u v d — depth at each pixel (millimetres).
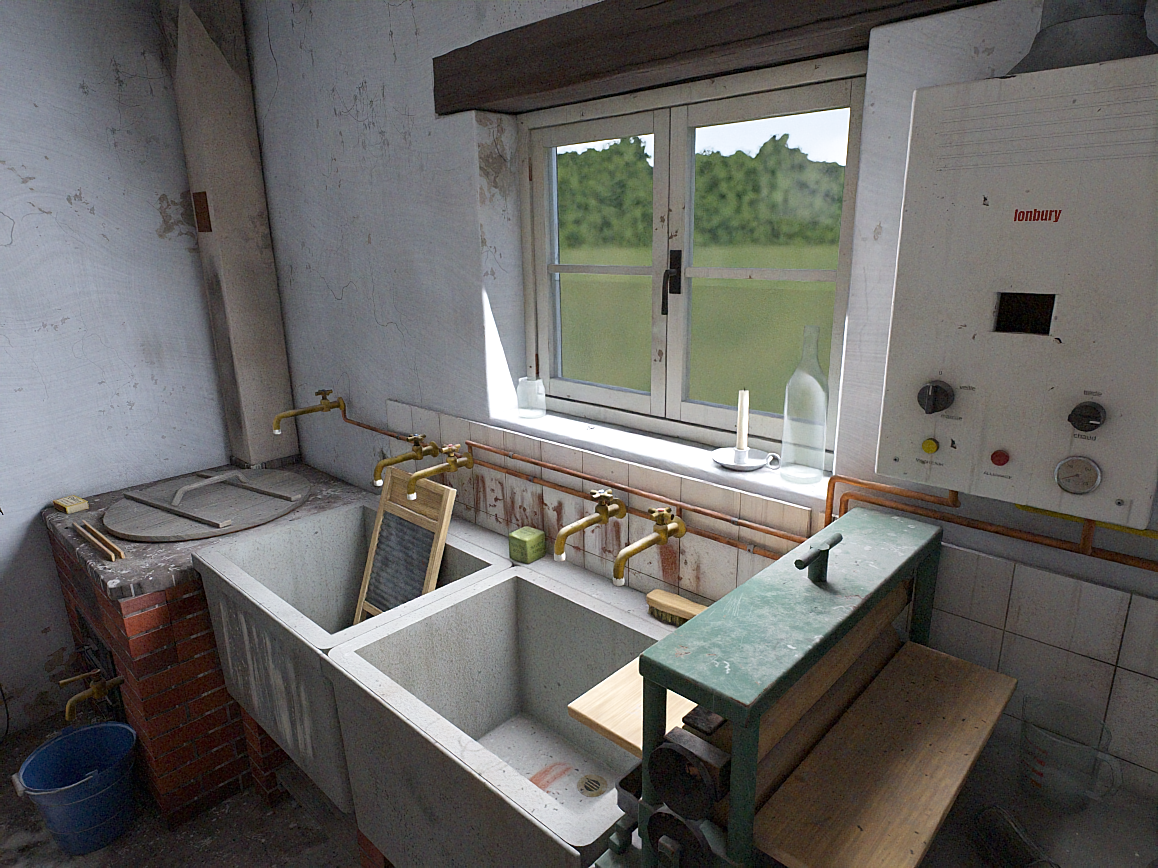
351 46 2081
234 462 2876
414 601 1686
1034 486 898
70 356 2455
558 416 1972
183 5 2348
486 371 1970
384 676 1400
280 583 2137
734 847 798
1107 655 1066
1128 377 809
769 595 961
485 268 1898
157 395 2676
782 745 945
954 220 896
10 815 2166
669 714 998
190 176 2598
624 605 1652
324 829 1956
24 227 2304
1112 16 809
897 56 1102
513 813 1079
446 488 1999
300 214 2502
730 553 1508
